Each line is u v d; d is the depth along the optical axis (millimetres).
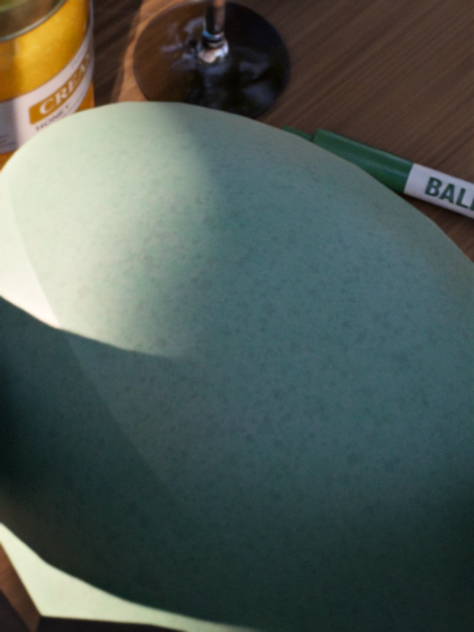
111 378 159
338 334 158
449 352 162
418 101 627
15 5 468
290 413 154
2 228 177
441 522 157
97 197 170
